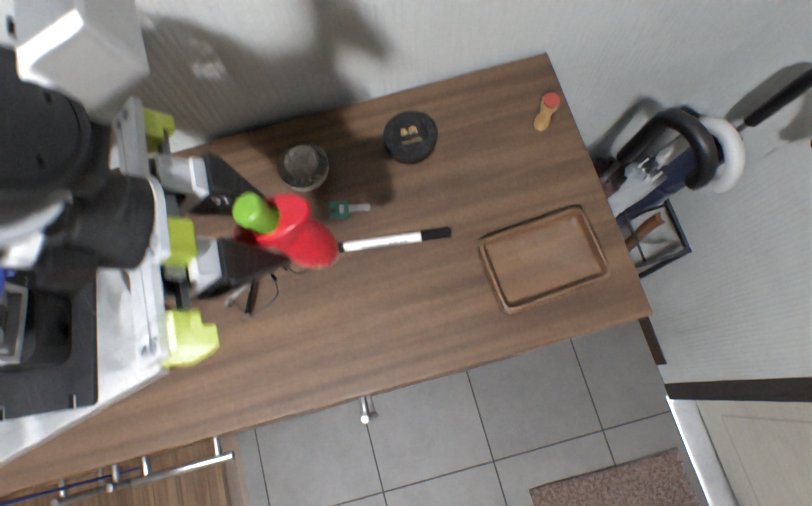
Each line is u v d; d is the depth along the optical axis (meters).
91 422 0.577
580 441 1.335
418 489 1.326
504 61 0.683
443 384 1.391
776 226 0.834
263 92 0.612
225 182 0.316
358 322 0.590
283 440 1.376
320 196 0.633
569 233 0.599
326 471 1.350
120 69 0.154
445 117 0.652
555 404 1.362
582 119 0.919
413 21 0.564
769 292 0.890
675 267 1.159
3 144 0.170
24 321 0.522
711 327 1.085
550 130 0.639
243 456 1.370
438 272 0.600
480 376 1.391
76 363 0.568
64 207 0.237
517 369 1.391
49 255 0.239
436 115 0.653
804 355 0.850
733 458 1.235
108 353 0.578
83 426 0.577
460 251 0.606
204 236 0.628
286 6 0.497
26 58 0.142
